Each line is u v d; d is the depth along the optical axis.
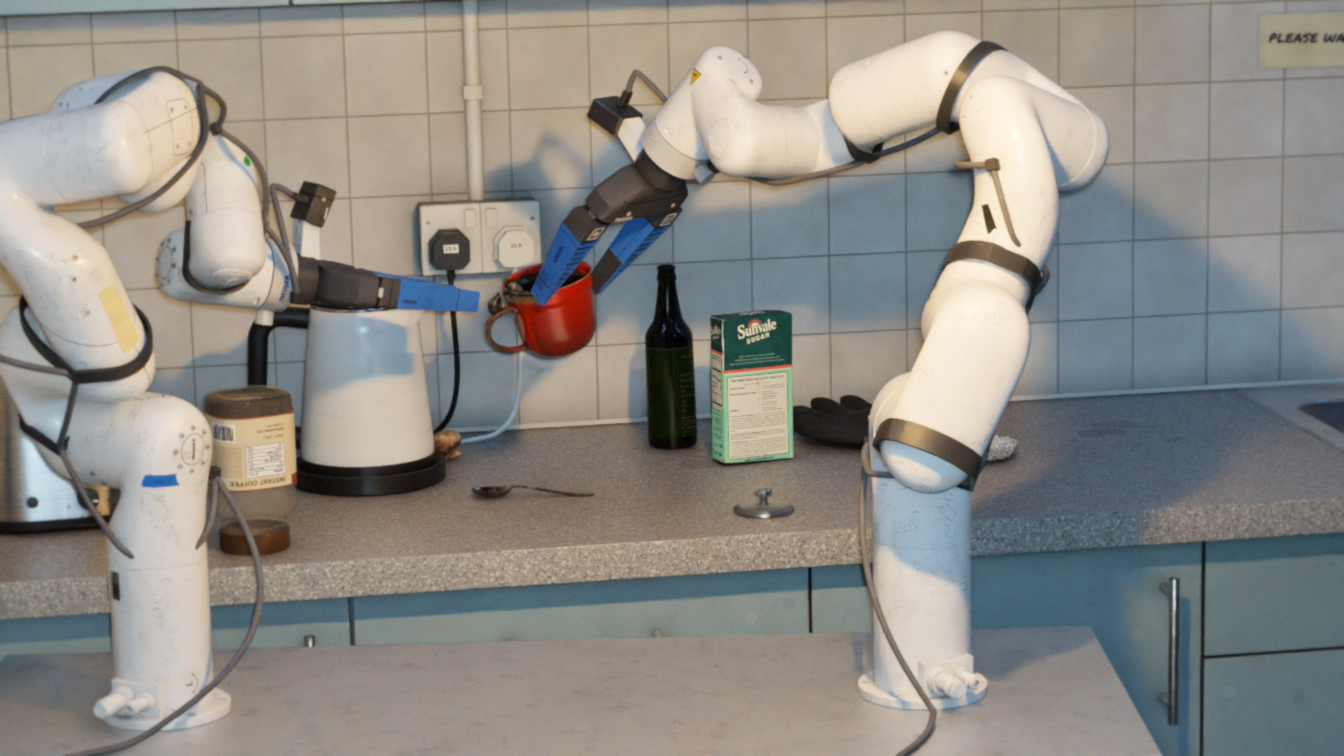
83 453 2.964
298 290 3.246
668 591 3.389
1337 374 4.090
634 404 3.935
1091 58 3.952
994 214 2.916
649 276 3.907
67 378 2.889
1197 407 3.954
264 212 3.196
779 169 3.225
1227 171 4.011
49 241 2.818
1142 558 3.476
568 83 3.844
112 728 2.978
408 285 3.298
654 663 3.154
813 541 3.364
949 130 3.063
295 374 3.854
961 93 3.021
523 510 3.485
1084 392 4.034
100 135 2.788
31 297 2.838
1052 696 3.013
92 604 3.243
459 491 3.584
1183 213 4.012
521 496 3.552
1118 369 4.036
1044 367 4.019
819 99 3.902
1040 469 3.630
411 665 3.166
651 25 3.848
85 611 3.243
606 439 3.844
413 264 3.853
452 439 3.726
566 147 3.858
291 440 3.304
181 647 2.973
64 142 2.800
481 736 2.928
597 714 2.988
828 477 3.613
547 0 3.820
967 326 2.854
